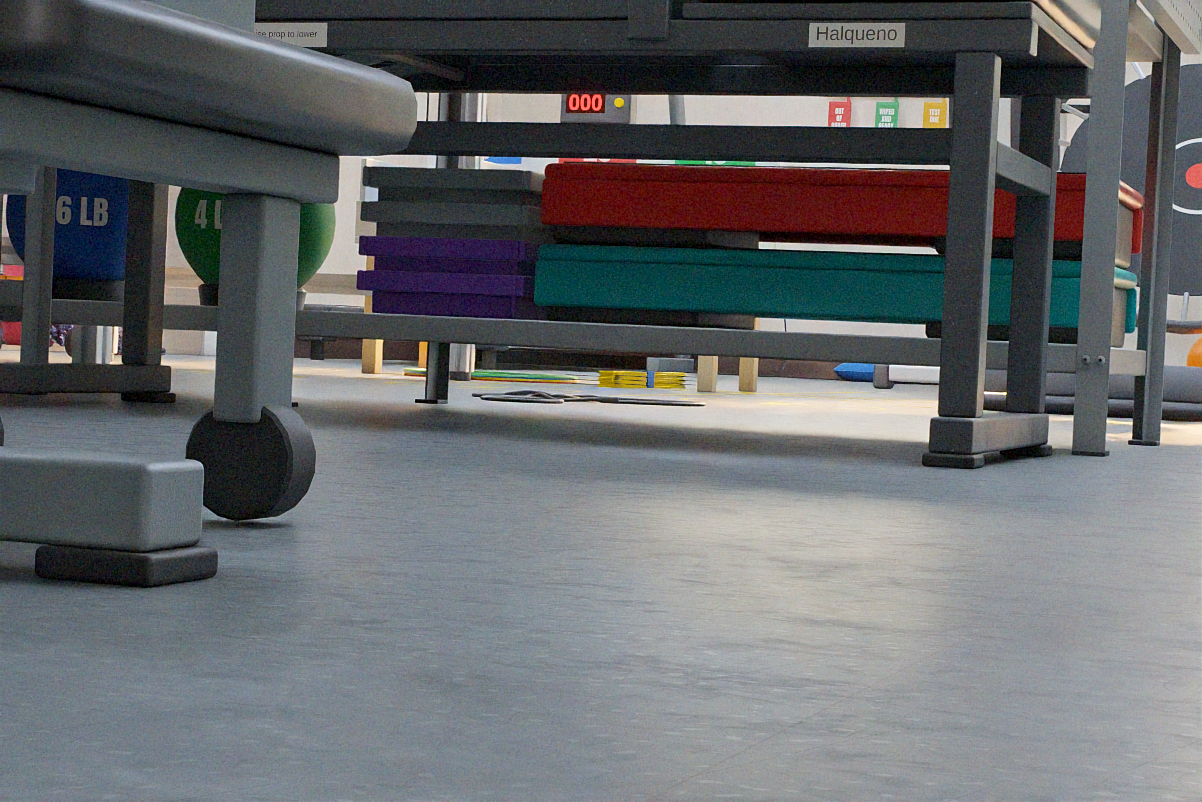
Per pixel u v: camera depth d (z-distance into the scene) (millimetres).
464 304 2989
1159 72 3021
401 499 1384
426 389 3336
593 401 3839
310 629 765
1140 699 695
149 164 1029
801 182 2822
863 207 2796
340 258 8113
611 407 3595
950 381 2145
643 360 8717
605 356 8768
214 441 1158
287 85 1047
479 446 2103
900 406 4679
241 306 1145
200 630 749
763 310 2838
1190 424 4276
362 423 2503
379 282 3014
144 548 867
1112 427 3828
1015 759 579
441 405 3282
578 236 2931
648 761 552
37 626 740
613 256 2903
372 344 5501
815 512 1442
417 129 2497
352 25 2347
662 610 868
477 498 1423
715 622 838
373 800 490
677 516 1352
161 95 962
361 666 686
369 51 2352
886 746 589
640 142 2412
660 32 2225
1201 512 1632
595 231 2923
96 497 871
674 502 1473
